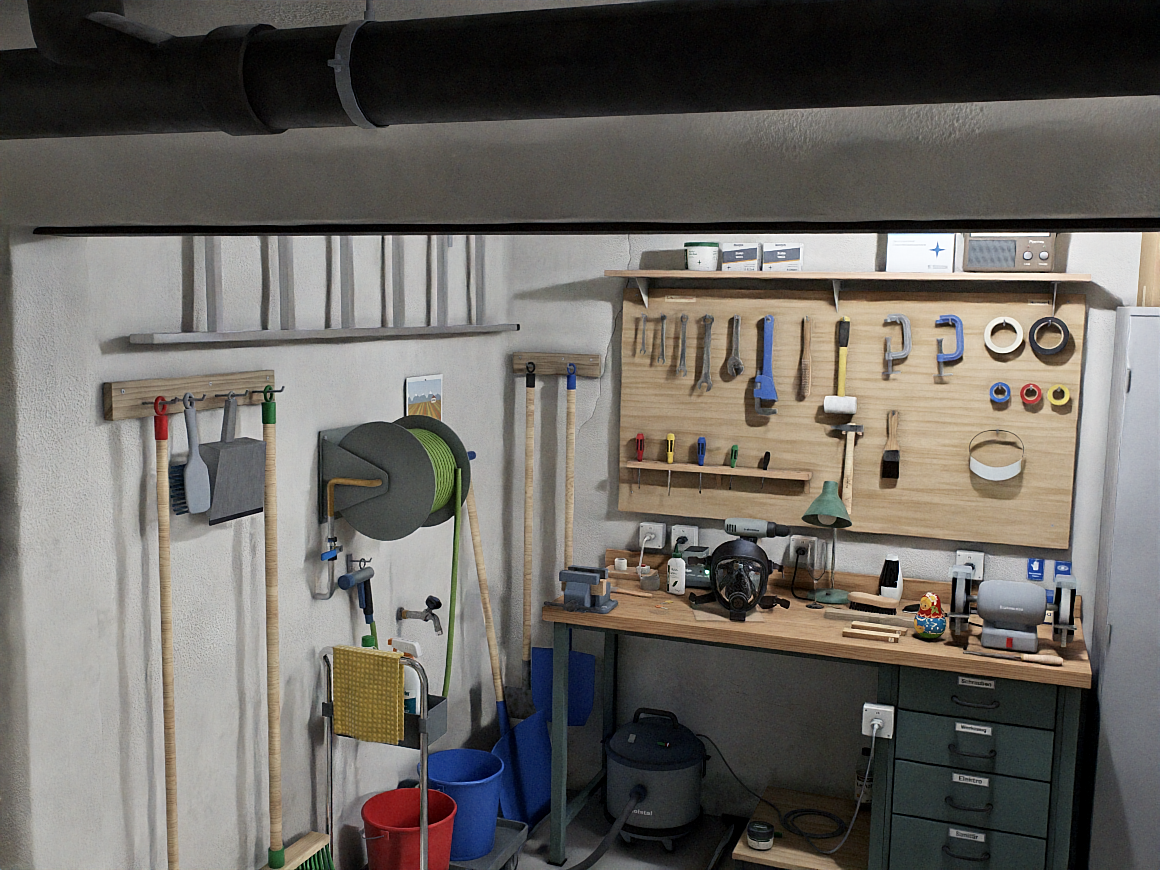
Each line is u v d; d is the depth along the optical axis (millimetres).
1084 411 3566
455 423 3918
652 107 1140
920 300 3664
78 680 2283
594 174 1642
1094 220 1475
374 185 1777
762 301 3847
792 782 4030
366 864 3426
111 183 1960
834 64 1045
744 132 1527
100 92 1342
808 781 4005
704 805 4152
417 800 3424
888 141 1472
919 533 3741
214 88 1277
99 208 1983
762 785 4070
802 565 3931
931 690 3237
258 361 2867
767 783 4065
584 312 4123
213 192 1886
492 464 4213
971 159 1453
